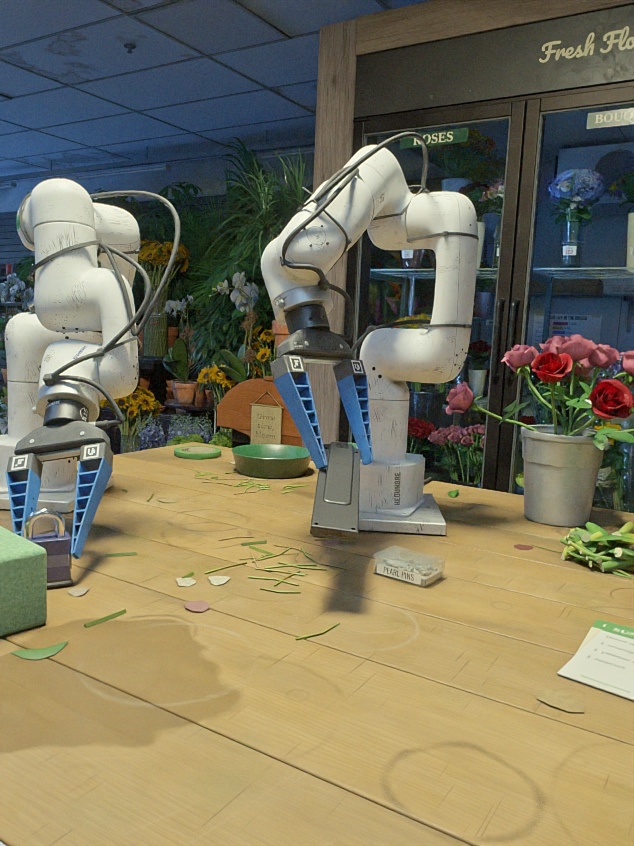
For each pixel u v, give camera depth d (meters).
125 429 4.739
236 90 4.671
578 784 0.473
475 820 0.433
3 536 0.699
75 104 5.135
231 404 3.709
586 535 0.949
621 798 0.460
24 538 0.698
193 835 0.410
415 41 2.909
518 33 2.702
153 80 4.549
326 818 0.429
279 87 4.566
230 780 0.461
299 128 5.495
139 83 4.618
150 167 6.234
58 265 0.900
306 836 0.413
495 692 0.590
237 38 3.801
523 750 0.509
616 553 0.902
